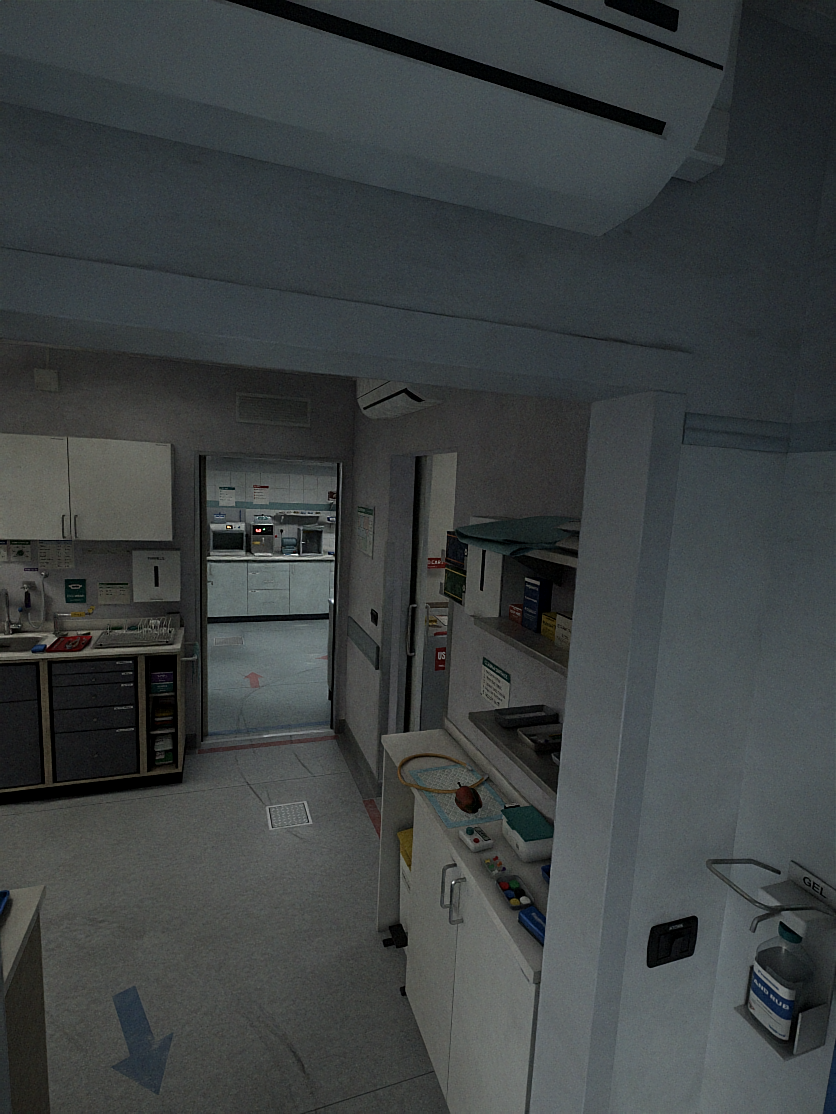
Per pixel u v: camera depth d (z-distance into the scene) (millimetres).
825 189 925
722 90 773
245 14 473
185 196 635
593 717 1021
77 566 3626
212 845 2983
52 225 600
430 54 534
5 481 3180
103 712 3318
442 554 2268
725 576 984
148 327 637
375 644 3483
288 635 7060
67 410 3483
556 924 1134
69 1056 1878
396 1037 1993
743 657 1028
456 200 726
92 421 3535
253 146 628
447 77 534
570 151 612
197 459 3758
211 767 3781
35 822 3109
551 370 808
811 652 950
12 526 3223
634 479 919
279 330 682
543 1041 1181
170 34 477
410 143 589
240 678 5476
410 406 2546
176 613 3833
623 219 756
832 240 915
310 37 492
